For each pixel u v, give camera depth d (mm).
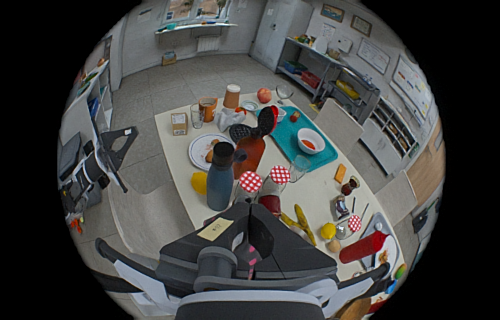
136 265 53
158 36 2129
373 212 656
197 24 2346
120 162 248
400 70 1249
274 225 107
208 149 678
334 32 1994
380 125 2045
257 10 2657
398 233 1414
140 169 1337
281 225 107
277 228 103
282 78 3054
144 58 2358
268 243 98
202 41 2773
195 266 61
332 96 2673
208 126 764
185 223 786
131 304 515
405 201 848
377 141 2007
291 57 2995
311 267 65
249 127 750
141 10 1136
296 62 2970
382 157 1992
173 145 661
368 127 2082
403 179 876
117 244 862
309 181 692
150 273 53
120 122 1608
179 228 766
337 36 2002
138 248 395
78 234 623
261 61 3339
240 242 118
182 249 69
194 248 72
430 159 1195
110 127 1526
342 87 2130
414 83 1075
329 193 675
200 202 547
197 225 497
